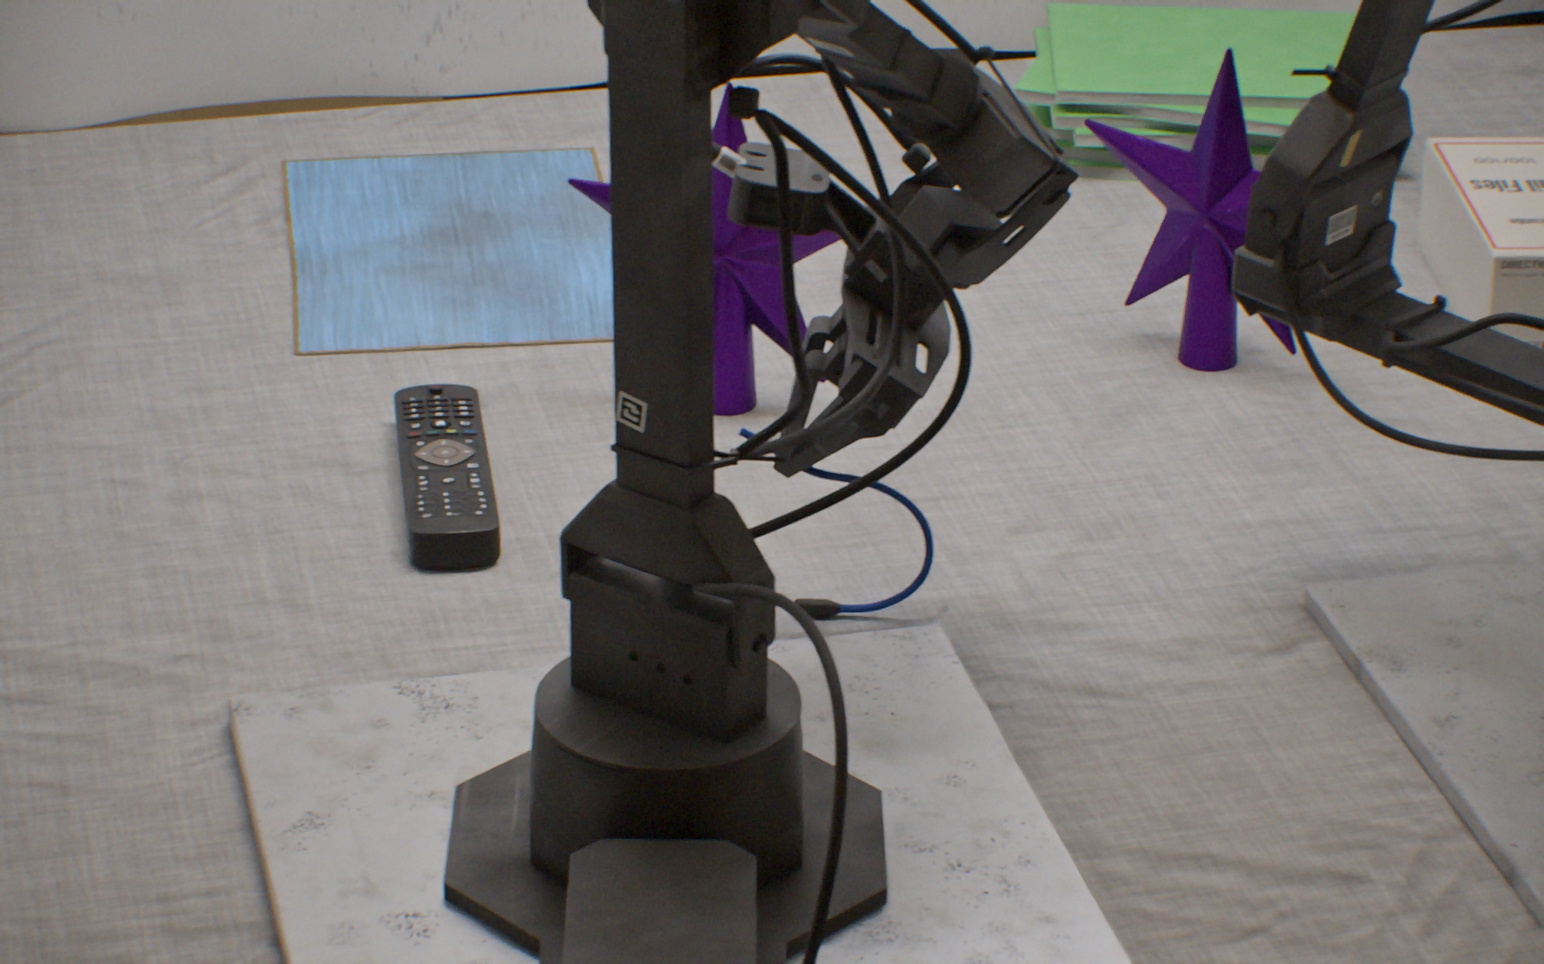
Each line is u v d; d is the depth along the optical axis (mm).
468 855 1771
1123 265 2444
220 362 2293
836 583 2060
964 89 1782
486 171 2561
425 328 2335
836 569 2074
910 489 2160
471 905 1741
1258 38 2638
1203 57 2602
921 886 1771
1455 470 2193
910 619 2026
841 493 1717
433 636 2001
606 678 1751
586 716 1742
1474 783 1860
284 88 2675
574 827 1731
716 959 1619
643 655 1731
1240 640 2011
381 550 2084
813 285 2407
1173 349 2332
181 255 2434
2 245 2445
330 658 1978
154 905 1769
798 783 1749
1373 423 1948
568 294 2385
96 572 2056
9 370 2279
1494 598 2028
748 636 1700
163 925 1755
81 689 1945
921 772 1861
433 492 2098
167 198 2517
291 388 2263
